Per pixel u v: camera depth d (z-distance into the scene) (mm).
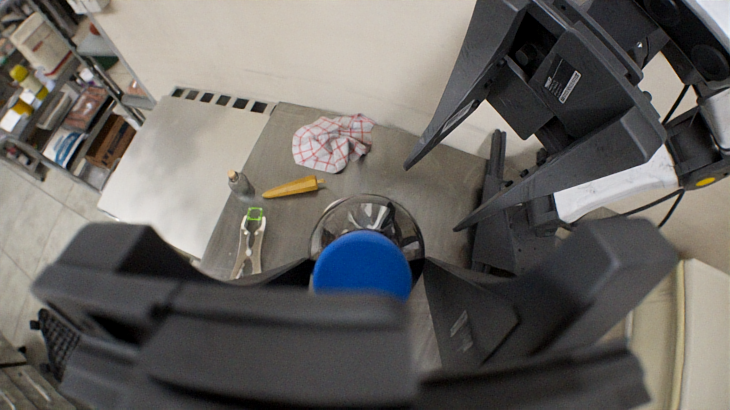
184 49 693
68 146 1075
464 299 89
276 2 501
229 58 701
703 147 200
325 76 690
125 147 1512
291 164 622
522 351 53
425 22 467
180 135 773
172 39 657
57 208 1512
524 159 730
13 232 1414
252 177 608
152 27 616
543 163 133
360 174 618
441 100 144
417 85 630
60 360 844
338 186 607
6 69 1017
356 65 627
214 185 718
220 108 809
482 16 102
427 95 649
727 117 134
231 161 744
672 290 560
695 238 656
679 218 619
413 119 748
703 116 186
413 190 610
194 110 807
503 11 91
